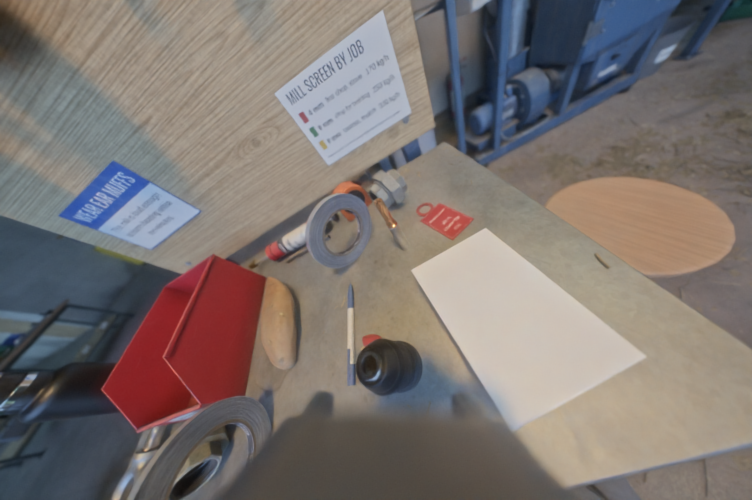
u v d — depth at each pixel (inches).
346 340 10.08
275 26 9.24
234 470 8.82
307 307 12.71
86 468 62.10
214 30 8.81
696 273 25.80
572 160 44.48
